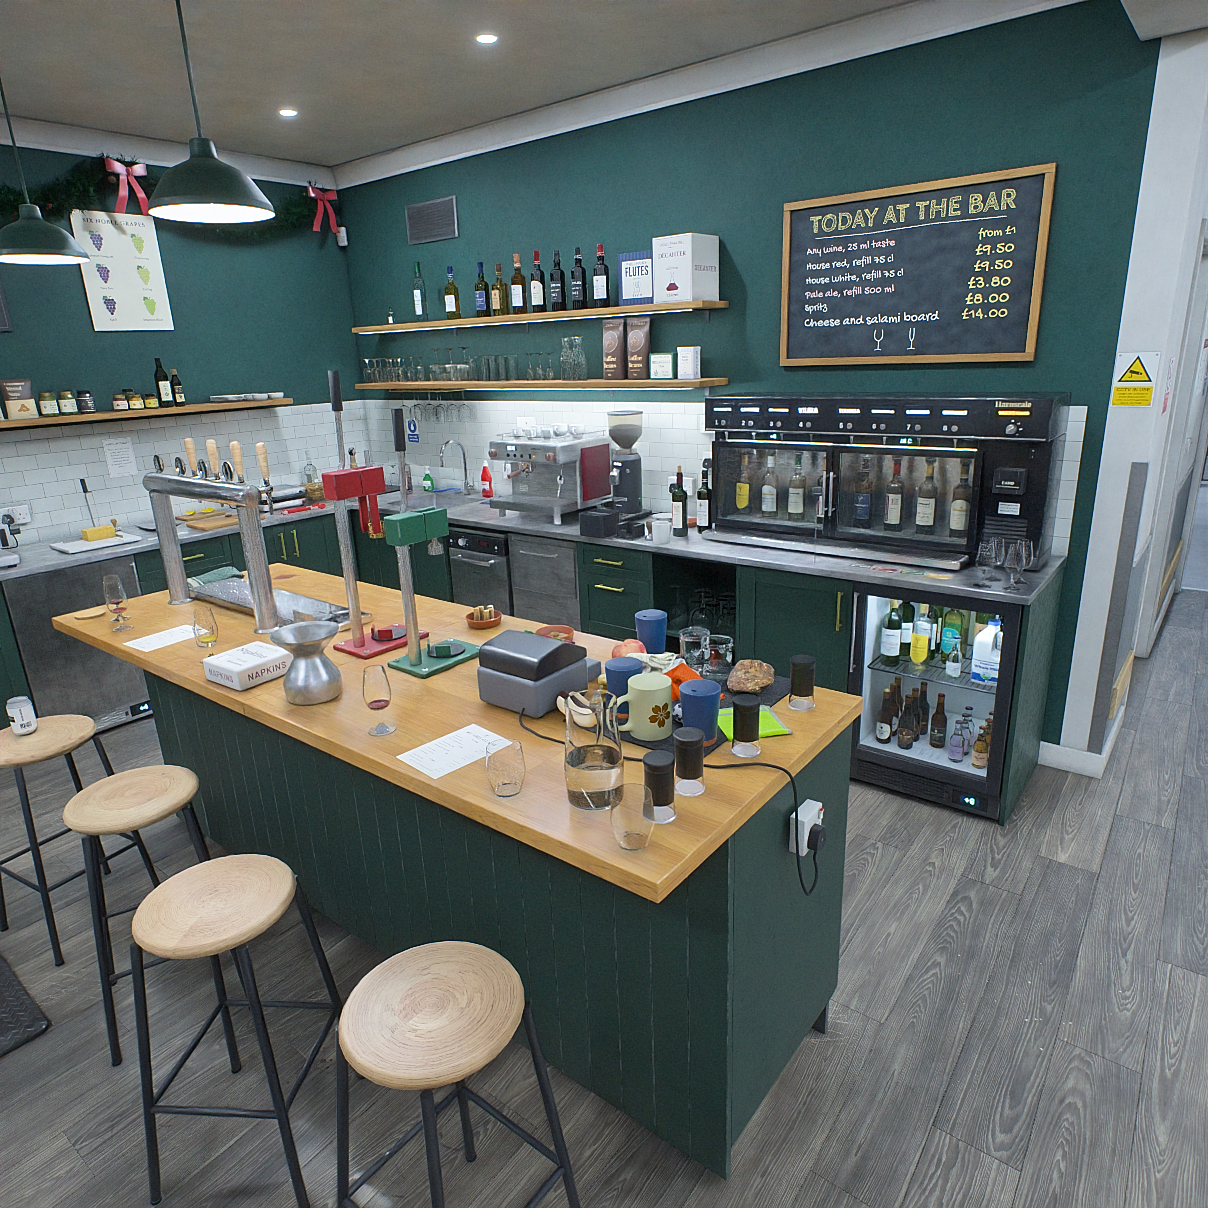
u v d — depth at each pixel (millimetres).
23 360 4143
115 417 4292
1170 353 3017
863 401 3152
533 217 4420
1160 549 4389
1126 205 2835
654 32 3179
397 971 1529
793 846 1733
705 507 3810
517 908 2010
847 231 3422
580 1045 1997
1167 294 2829
